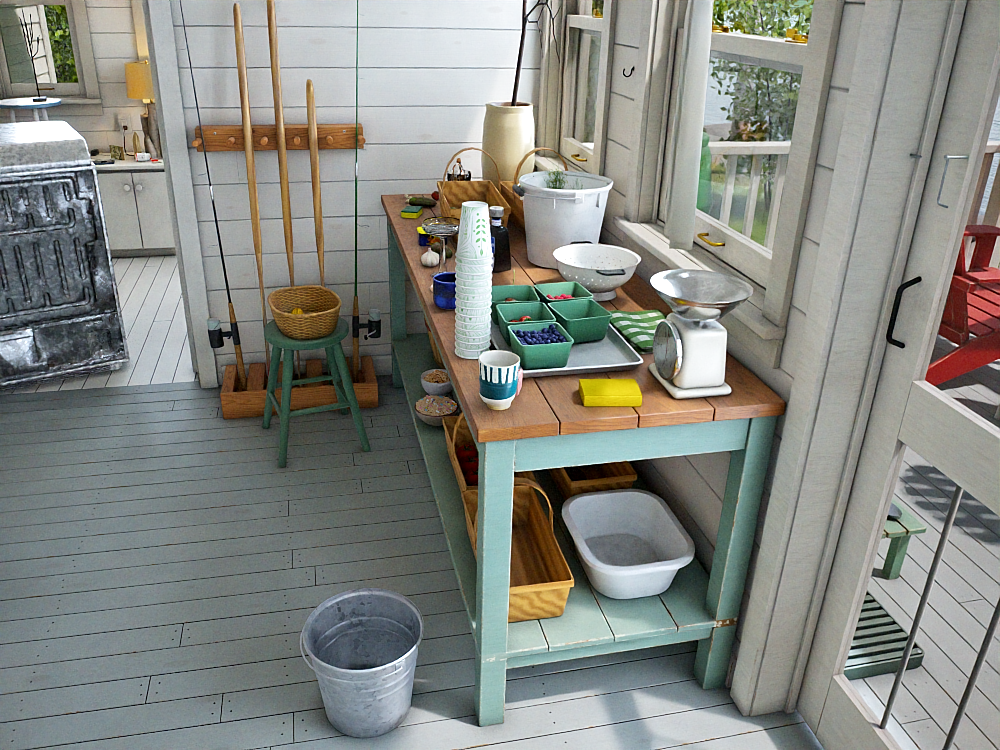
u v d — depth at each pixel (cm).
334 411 327.8
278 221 322.6
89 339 345.3
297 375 348.3
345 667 200.5
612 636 186.8
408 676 184.6
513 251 256.0
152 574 235.2
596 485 226.5
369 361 347.6
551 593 187.3
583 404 162.5
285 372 281.0
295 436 309.0
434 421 268.0
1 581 230.1
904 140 138.3
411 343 335.7
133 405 327.8
